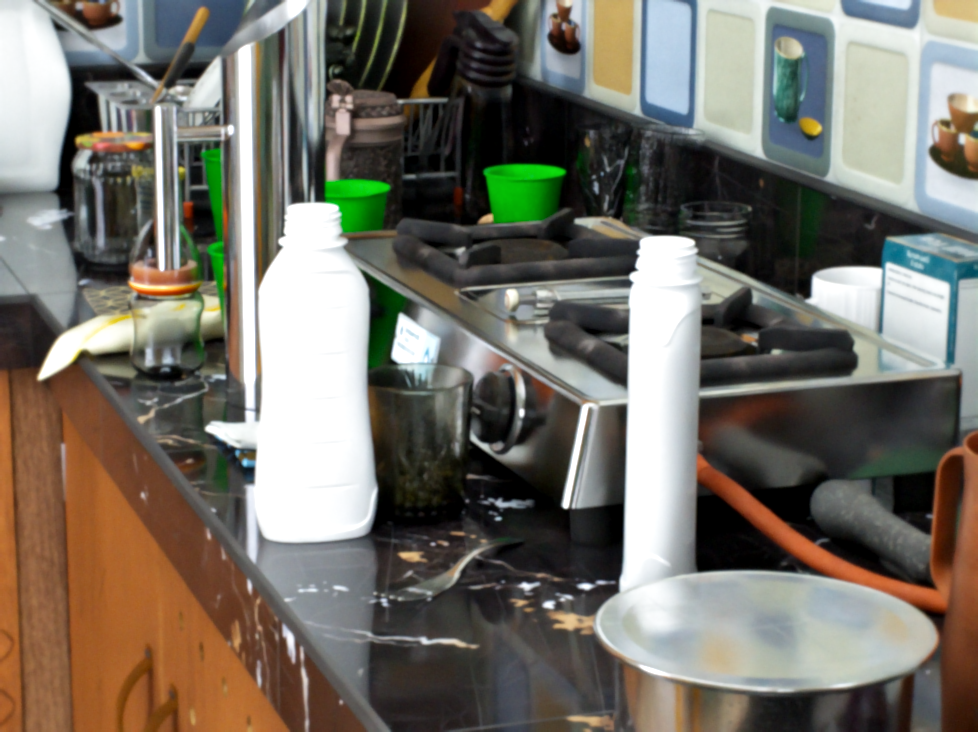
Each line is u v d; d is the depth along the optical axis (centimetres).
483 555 164.5
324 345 164.1
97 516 229.8
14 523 250.3
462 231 214.4
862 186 219.3
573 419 164.5
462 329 184.8
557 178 250.1
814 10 225.8
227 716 182.3
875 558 164.6
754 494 178.8
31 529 252.0
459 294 197.1
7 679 253.7
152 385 208.4
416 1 305.5
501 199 250.4
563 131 284.1
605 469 164.5
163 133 195.9
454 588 157.9
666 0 257.5
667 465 153.1
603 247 209.3
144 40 308.4
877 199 217.1
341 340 164.4
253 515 172.8
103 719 234.9
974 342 184.7
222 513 173.2
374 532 169.2
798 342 176.9
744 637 120.9
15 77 301.4
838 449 170.7
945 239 190.9
